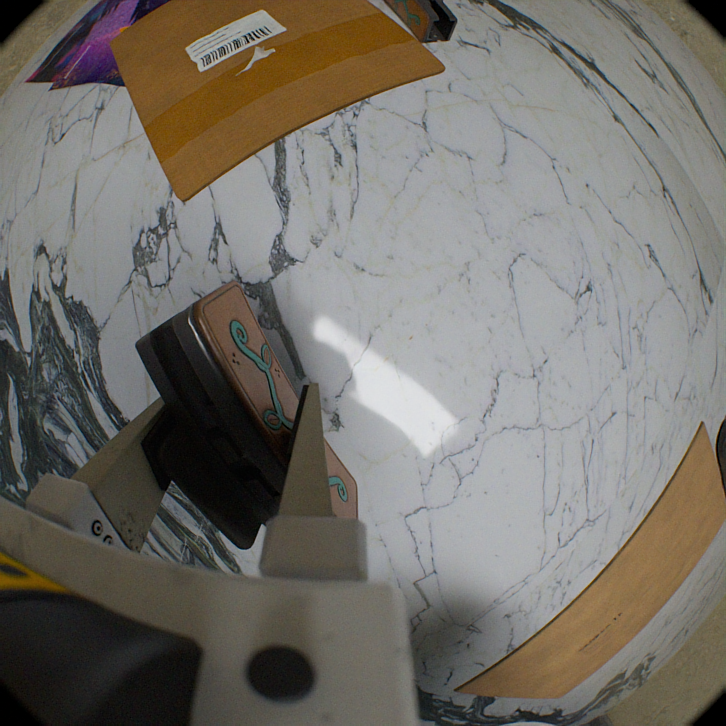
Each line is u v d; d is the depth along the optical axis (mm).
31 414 189
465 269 199
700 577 284
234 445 90
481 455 213
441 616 231
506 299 202
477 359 205
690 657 293
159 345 87
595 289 205
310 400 91
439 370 205
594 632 255
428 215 193
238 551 212
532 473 218
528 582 233
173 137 171
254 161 182
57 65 137
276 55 166
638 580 248
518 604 236
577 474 222
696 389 225
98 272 183
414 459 210
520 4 167
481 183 192
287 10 159
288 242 191
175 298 190
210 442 87
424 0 137
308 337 198
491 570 227
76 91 153
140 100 162
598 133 190
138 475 68
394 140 186
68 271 180
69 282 181
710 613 341
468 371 206
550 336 207
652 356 216
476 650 242
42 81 134
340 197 189
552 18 170
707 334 220
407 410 206
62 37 126
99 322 187
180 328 74
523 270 201
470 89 183
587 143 191
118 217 179
